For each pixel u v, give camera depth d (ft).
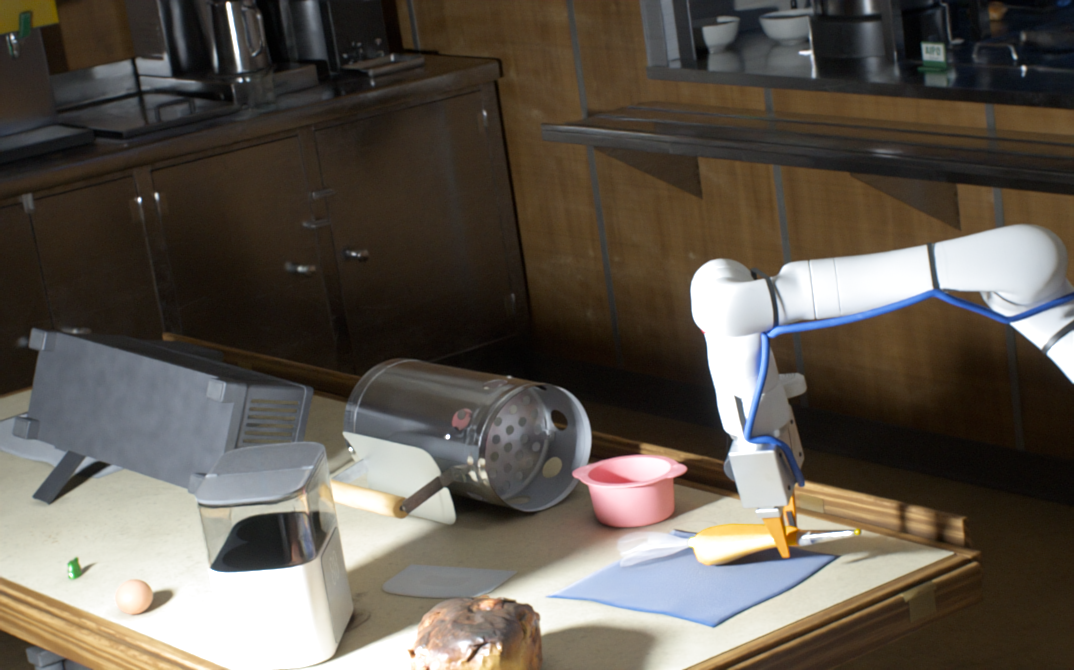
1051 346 9.259
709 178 18.800
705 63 18.733
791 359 18.712
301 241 19.341
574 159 19.925
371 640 9.781
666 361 19.813
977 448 17.542
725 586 9.876
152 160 18.368
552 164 20.152
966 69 17.270
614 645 9.442
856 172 16.132
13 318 17.987
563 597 9.963
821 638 9.384
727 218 18.782
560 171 20.102
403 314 20.019
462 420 10.988
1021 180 15.115
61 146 18.469
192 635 10.061
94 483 12.155
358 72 20.060
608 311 20.172
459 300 20.327
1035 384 16.960
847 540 10.208
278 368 13.520
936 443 17.829
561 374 20.883
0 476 12.450
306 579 9.499
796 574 9.903
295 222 19.283
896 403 18.016
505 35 20.113
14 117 18.830
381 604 10.141
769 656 9.239
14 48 18.473
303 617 9.524
